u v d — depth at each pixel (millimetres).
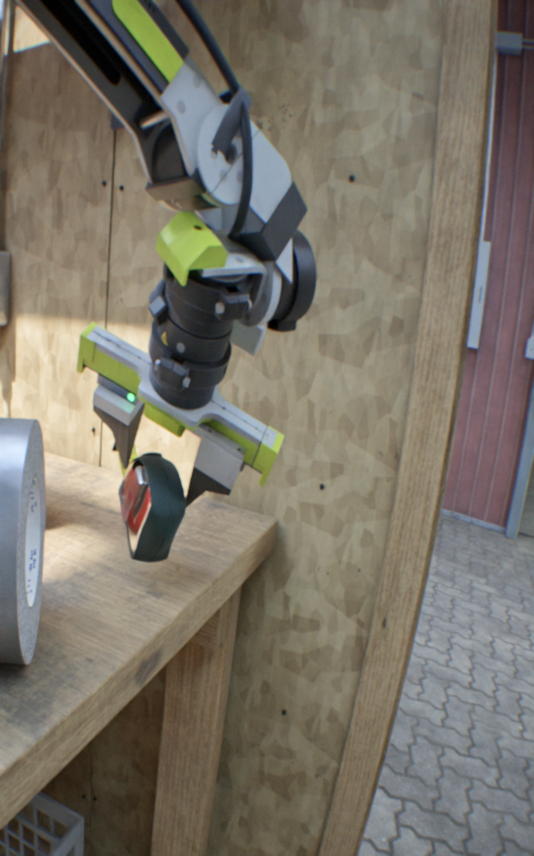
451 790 1626
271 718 828
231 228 375
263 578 786
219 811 923
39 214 852
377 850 1435
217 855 948
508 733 1877
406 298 599
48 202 837
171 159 346
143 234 764
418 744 1825
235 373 741
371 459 667
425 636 2497
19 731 352
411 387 609
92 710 400
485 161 511
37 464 414
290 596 769
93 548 612
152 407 441
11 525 337
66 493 764
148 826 1025
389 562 670
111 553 604
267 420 731
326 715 777
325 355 669
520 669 2272
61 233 838
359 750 745
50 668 415
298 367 692
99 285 823
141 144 361
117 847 1088
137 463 521
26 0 294
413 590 659
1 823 327
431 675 2209
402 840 1457
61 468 866
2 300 907
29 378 938
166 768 852
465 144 509
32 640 424
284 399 712
